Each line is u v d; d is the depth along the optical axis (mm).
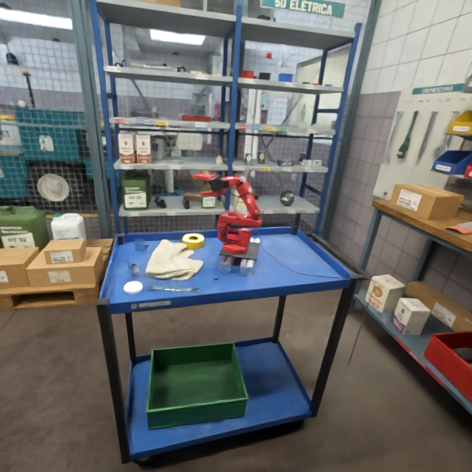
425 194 1421
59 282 1894
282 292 842
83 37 2027
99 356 1555
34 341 1627
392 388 1473
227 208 2325
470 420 1349
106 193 2526
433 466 1160
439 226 1320
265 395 1256
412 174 2074
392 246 2307
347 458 1159
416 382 1517
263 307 2039
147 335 1722
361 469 1128
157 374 1320
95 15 1640
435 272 1938
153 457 1094
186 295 764
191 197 2523
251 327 1840
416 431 1280
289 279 931
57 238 2291
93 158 2384
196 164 2179
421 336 1590
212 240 1179
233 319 1903
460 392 1275
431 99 1911
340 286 894
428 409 1380
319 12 1872
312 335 1801
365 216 2617
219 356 1405
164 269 878
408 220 1450
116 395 848
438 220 1404
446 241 1284
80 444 1152
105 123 1880
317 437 1225
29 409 1272
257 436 1214
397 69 2202
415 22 2044
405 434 1264
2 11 7952
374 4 2356
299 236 1250
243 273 931
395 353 1697
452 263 1821
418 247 2064
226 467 1104
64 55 10489
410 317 1540
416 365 1623
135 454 988
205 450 1154
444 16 1842
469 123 1463
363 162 2618
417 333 1593
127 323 1255
